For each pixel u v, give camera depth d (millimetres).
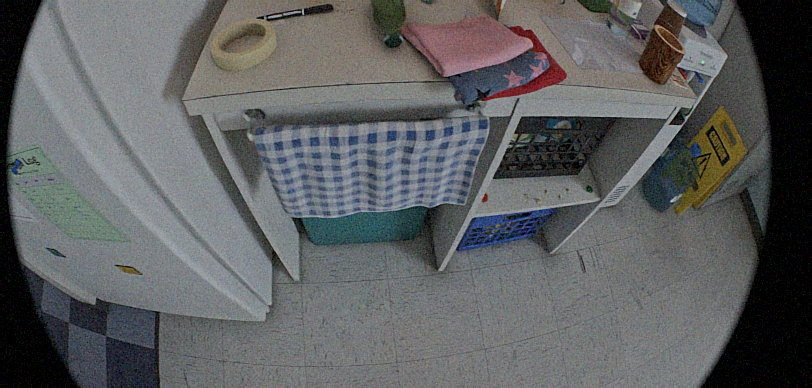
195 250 586
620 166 851
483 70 472
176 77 535
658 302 1125
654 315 1091
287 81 467
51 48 198
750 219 1340
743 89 969
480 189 783
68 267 619
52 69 207
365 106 545
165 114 499
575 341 1067
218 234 719
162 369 912
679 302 1109
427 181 614
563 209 1185
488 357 1052
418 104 553
